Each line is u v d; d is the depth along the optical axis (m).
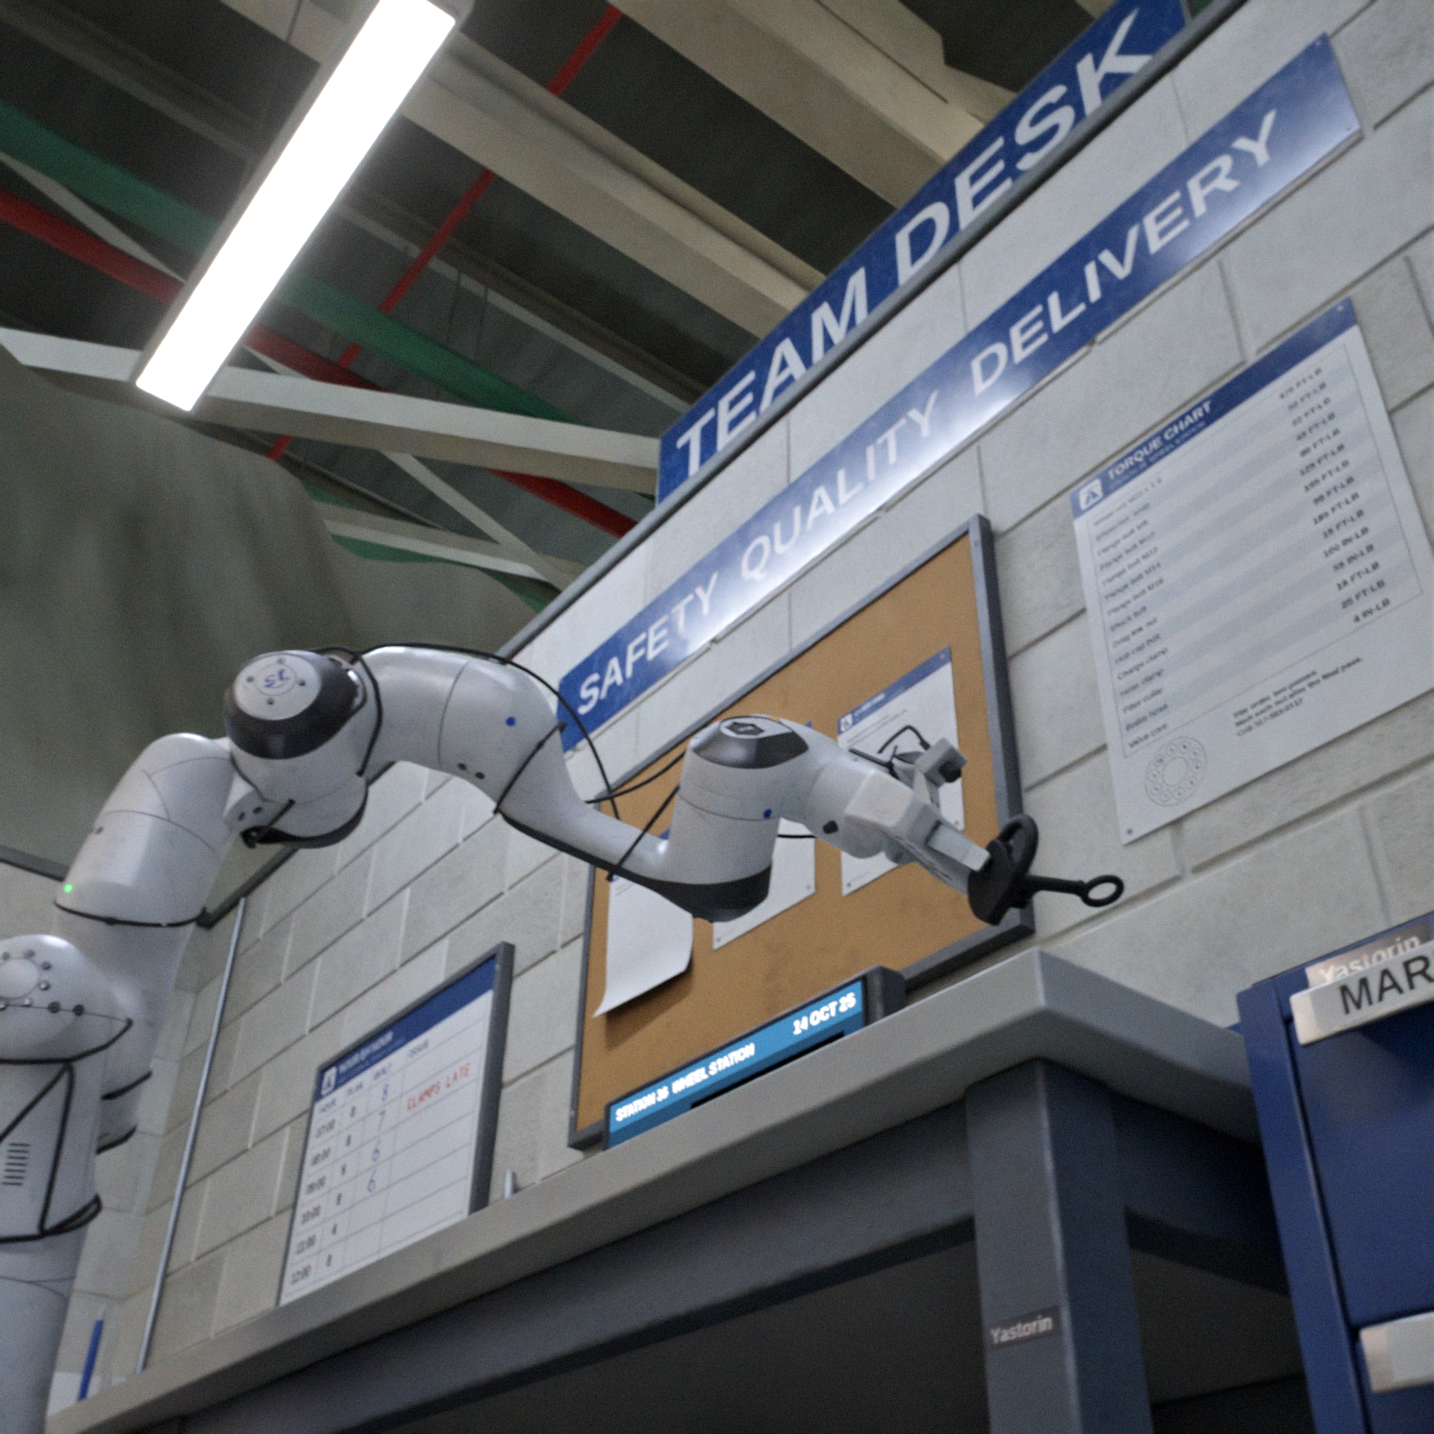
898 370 2.452
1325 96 1.883
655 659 2.745
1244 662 1.648
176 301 3.264
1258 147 1.948
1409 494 1.557
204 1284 3.346
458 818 3.189
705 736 1.399
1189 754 1.661
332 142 2.915
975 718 1.937
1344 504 1.619
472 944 2.912
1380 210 1.741
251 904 4.076
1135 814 1.691
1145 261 2.046
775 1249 0.849
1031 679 1.918
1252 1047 0.720
